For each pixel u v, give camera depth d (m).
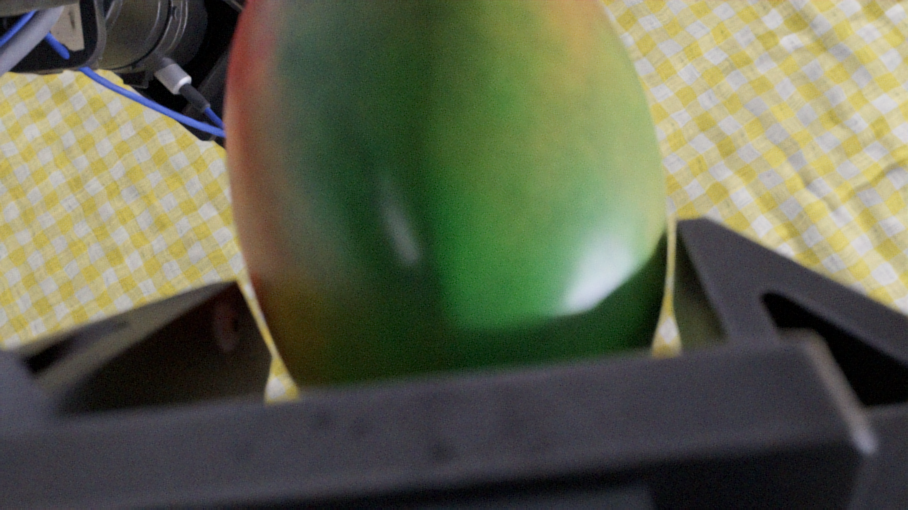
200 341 0.084
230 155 0.090
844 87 0.440
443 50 0.075
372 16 0.077
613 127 0.081
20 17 0.230
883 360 0.070
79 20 0.250
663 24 0.461
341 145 0.073
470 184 0.071
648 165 0.086
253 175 0.082
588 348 0.074
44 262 0.500
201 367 0.084
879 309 0.074
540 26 0.079
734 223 0.439
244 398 0.095
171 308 0.084
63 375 0.062
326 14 0.079
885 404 0.072
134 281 0.488
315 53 0.078
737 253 0.085
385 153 0.072
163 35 0.301
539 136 0.074
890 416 0.063
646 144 0.087
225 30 0.351
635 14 0.464
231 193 0.092
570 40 0.081
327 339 0.075
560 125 0.076
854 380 0.075
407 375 0.070
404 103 0.073
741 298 0.079
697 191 0.444
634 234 0.080
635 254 0.080
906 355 0.068
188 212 0.489
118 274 0.491
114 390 0.066
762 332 0.074
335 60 0.076
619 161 0.080
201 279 0.482
